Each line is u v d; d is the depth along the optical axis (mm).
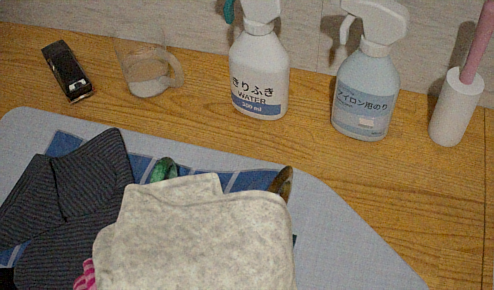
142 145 626
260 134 673
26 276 503
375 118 616
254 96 653
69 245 534
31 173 598
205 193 528
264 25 574
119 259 408
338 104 632
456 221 574
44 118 663
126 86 741
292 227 546
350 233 537
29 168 604
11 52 809
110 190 570
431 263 542
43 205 548
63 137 639
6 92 747
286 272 449
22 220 533
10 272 513
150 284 394
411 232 569
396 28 519
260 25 574
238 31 732
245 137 670
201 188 528
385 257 516
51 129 650
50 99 732
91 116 706
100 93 734
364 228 540
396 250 556
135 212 466
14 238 525
